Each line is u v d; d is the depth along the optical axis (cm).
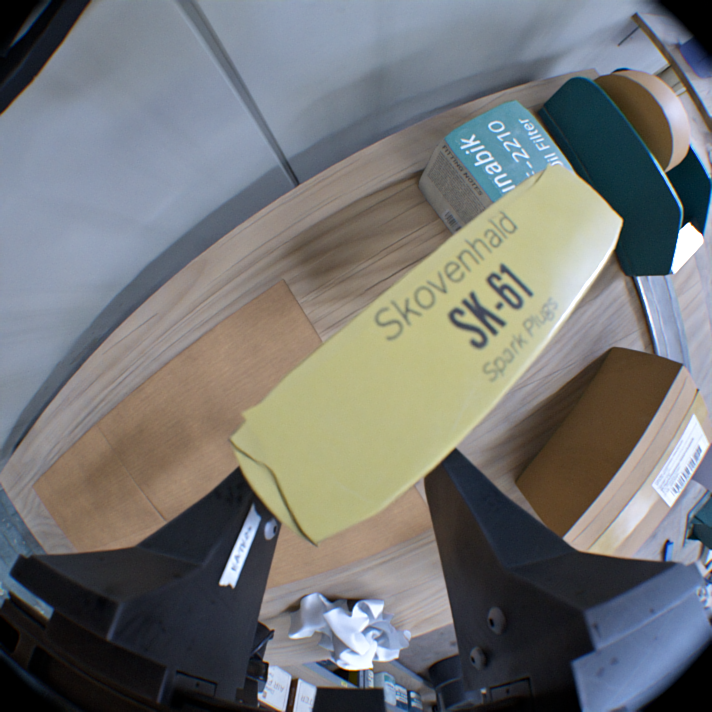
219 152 21.5
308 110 22.4
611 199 23.0
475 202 19.8
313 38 14.1
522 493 29.0
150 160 17.1
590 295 28.1
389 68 20.8
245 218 37.0
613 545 20.7
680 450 19.0
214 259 29.0
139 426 31.6
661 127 13.4
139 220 22.7
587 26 17.6
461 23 16.4
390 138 26.7
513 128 17.0
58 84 6.8
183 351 30.1
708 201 15.7
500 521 5.5
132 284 32.4
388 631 30.9
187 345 30.4
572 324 28.7
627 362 25.2
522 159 17.3
